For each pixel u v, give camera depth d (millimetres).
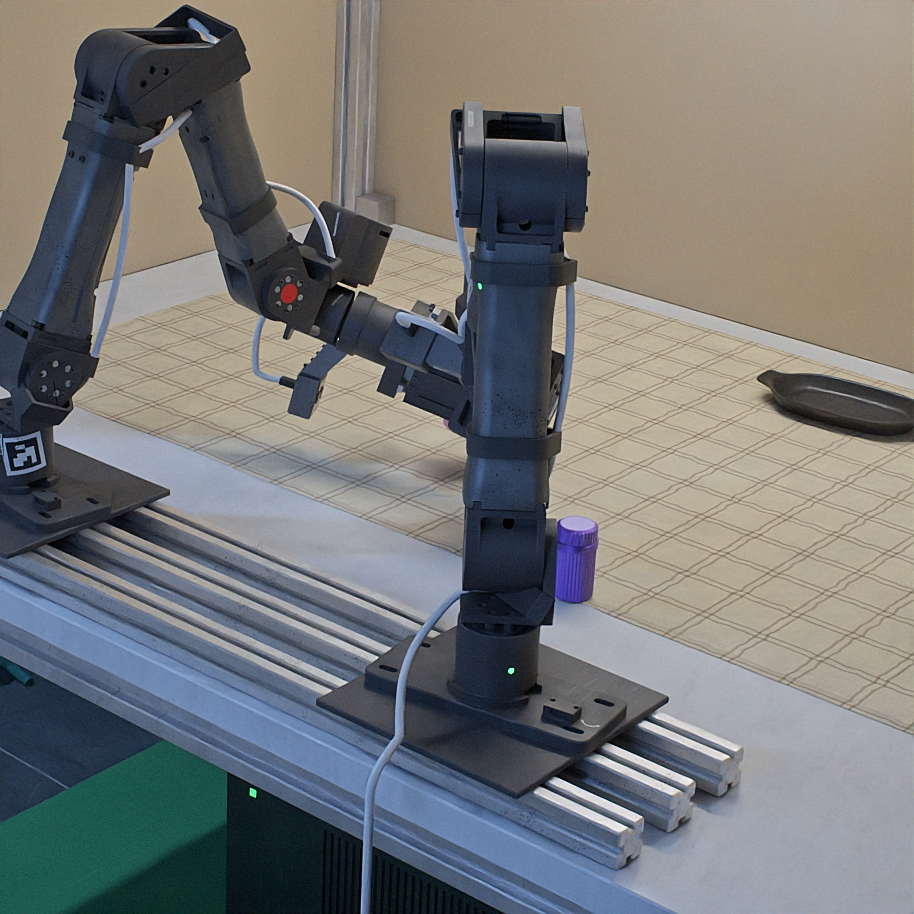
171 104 1790
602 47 2517
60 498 1817
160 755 2801
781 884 1432
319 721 1586
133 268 2560
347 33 2719
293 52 2672
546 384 1499
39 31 2343
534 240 1467
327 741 1575
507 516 1511
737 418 2215
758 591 1841
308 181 2764
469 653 1535
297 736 1588
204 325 2399
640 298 2567
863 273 2377
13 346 1811
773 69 2378
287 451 2075
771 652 1738
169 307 2450
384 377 1986
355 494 1988
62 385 1823
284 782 1630
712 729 1619
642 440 2147
